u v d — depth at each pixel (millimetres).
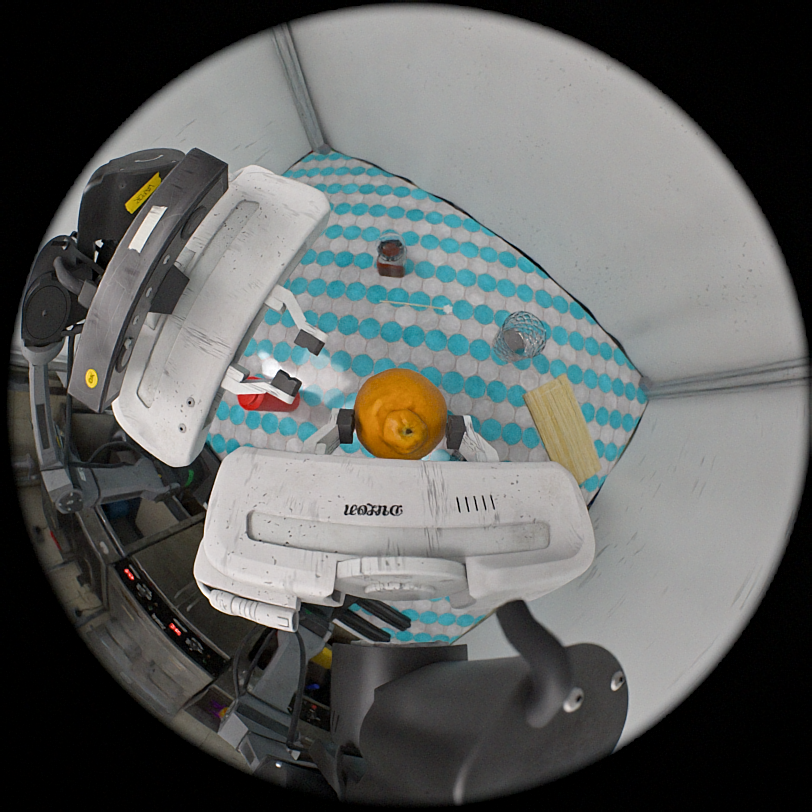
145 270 67
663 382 493
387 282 572
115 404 107
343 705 54
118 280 60
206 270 125
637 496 422
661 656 132
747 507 148
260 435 562
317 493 125
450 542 115
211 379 138
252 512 114
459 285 571
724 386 286
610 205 291
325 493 126
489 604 111
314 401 564
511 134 290
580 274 488
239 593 92
